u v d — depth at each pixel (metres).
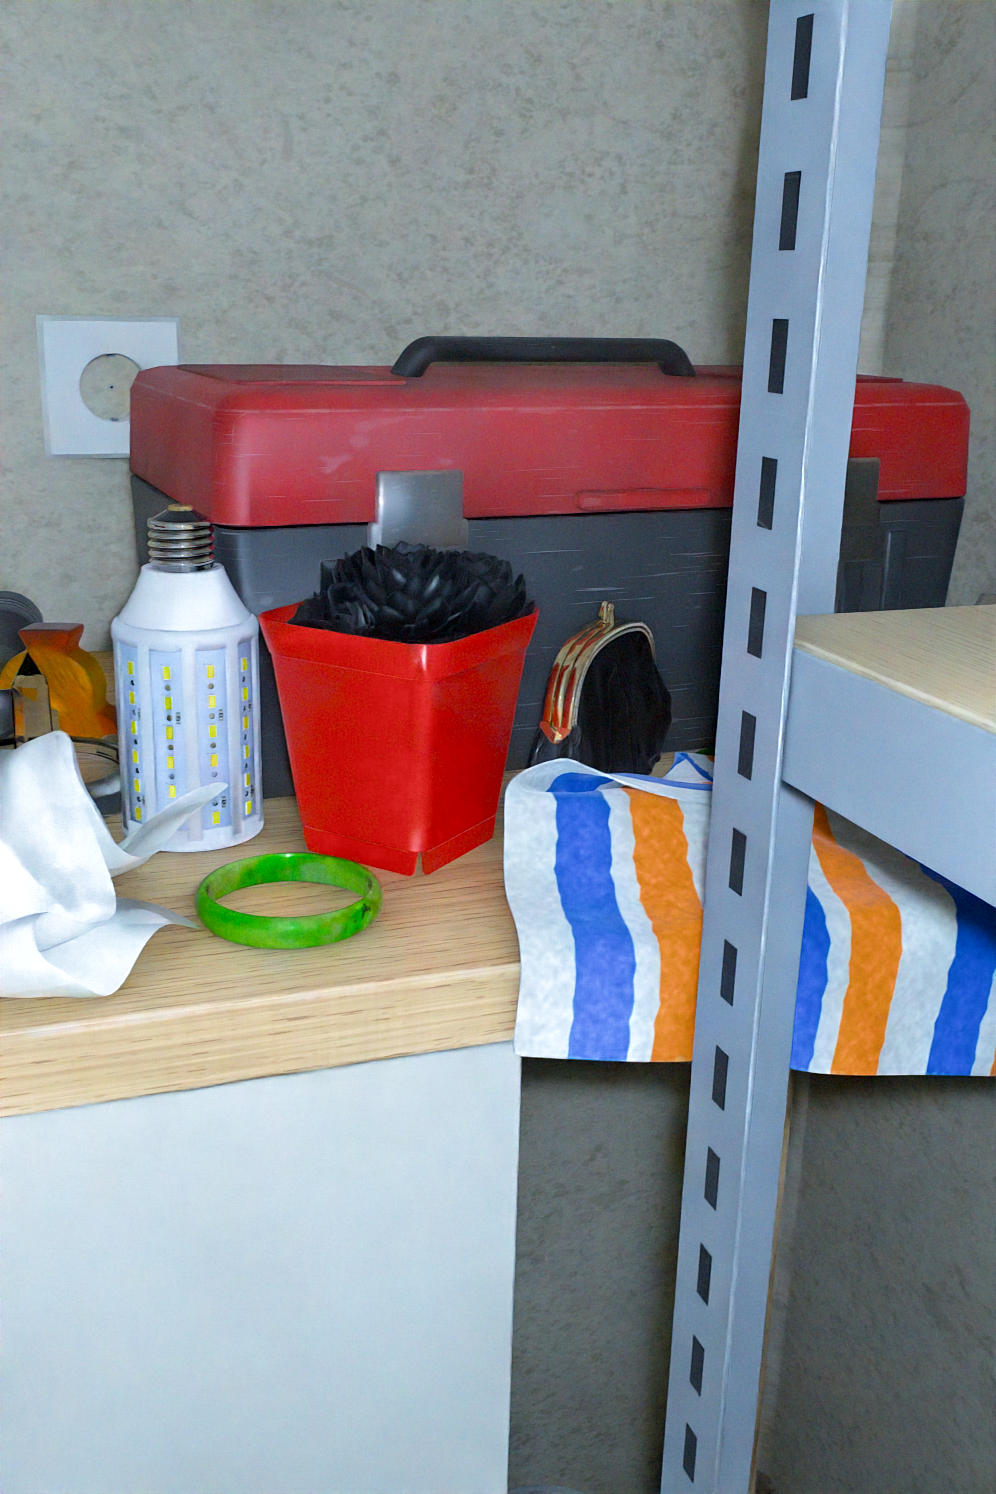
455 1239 0.566
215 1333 0.542
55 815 0.480
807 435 0.403
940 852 0.366
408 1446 0.588
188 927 0.533
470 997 0.507
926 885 0.581
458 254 0.931
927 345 0.989
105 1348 0.528
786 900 0.493
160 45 0.839
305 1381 0.562
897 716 0.378
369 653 0.549
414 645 0.537
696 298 0.993
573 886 0.551
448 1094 0.545
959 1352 1.050
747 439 0.433
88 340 0.863
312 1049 0.493
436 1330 0.576
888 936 0.556
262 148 0.873
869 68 0.415
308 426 0.617
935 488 0.755
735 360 1.016
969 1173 1.022
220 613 0.584
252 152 0.872
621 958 0.522
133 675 0.587
